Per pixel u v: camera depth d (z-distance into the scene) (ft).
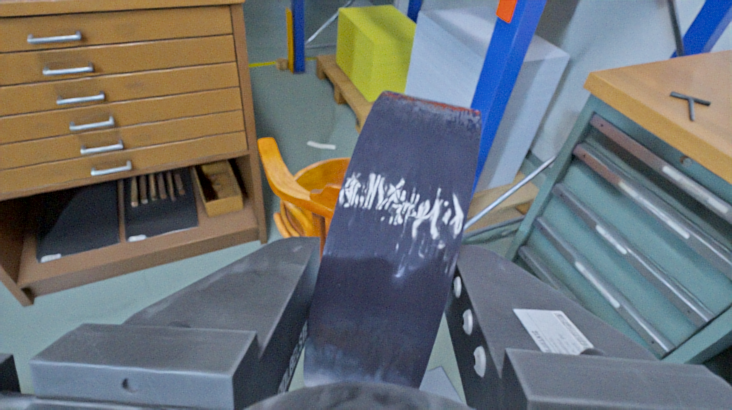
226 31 3.547
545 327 0.306
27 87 3.222
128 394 0.221
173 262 5.254
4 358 0.252
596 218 3.853
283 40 10.286
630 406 0.201
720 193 2.860
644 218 3.493
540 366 0.228
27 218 5.060
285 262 0.409
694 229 3.120
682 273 3.309
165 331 0.252
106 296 4.831
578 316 0.326
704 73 3.611
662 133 3.022
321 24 11.227
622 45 5.506
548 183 4.242
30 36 2.982
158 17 3.267
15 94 3.220
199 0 3.269
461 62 4.987
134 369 0.217
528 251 4.819
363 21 7.586
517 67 3.480
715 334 3.096
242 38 3.641
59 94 3.346
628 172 3.530
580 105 6.287
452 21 5.380
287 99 8.307
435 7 8.992
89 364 0.219
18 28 2.954
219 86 3.848
